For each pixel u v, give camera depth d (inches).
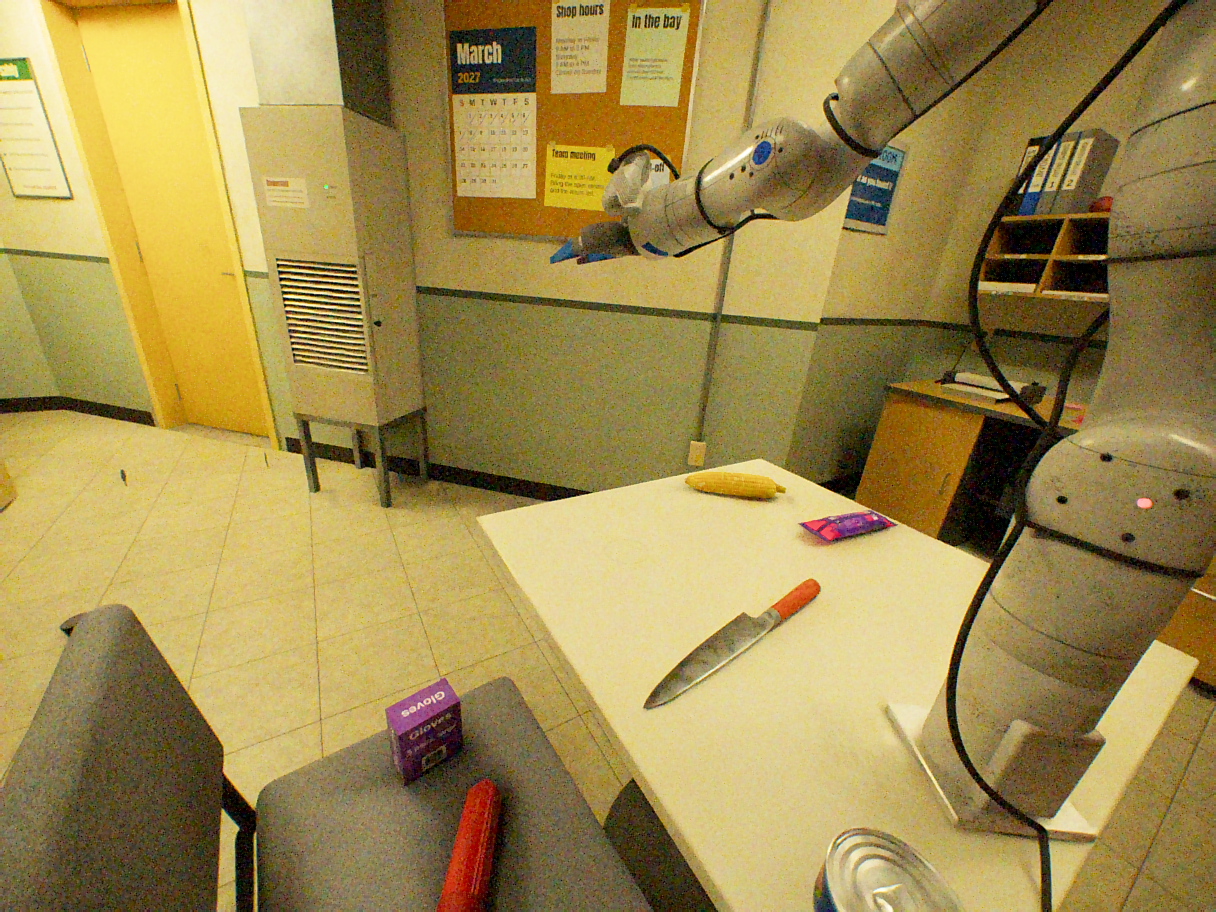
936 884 12.34
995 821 14.95
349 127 66.28
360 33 67.42
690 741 17.22
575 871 21.71
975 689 15.20
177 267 104.54
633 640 21.73
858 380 97.72
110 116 95.53
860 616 24.48
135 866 13.38
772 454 80.52
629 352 80.63
